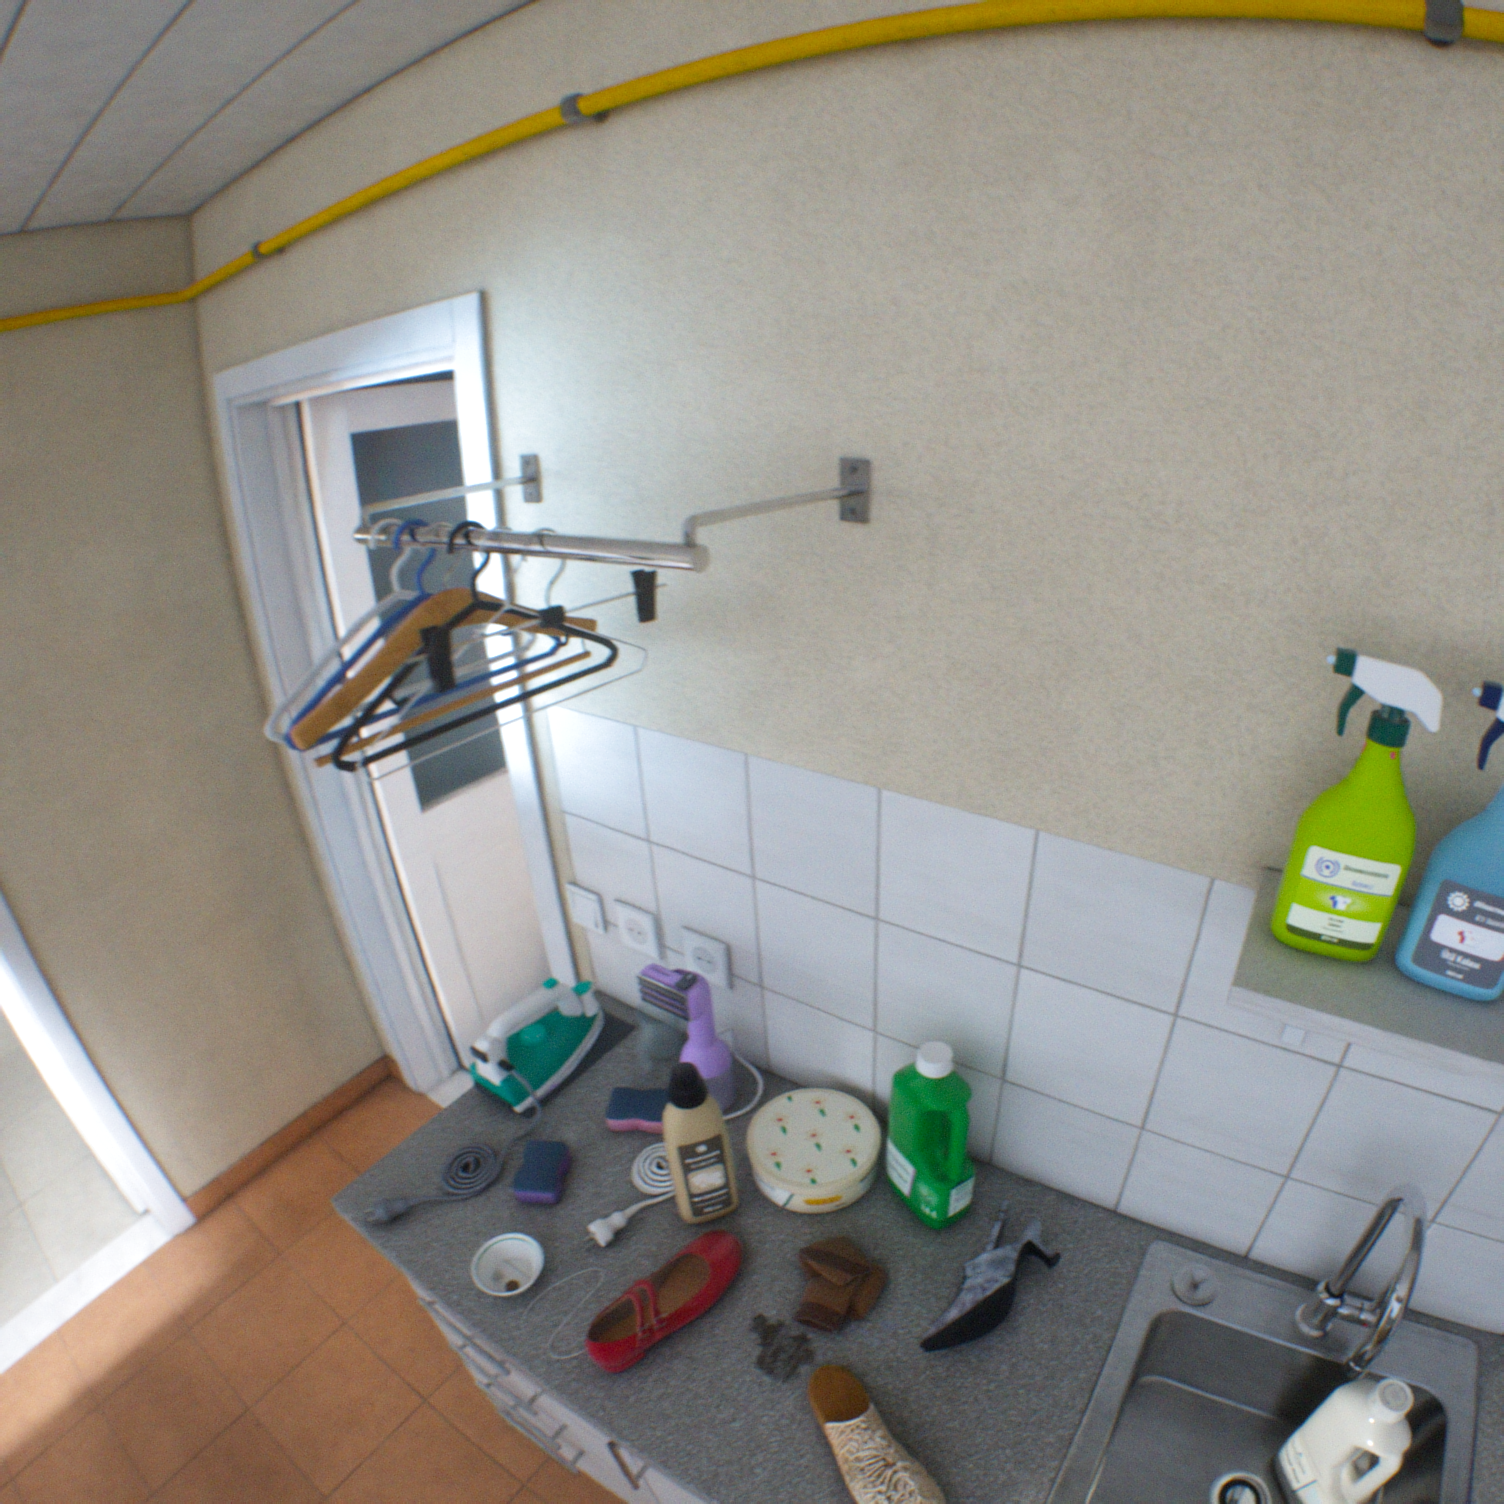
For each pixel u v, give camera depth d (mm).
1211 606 751
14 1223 1672
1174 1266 1068
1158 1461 964
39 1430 1198
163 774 1632
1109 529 765
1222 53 516
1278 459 664
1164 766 844
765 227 774
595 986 1557
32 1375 1311
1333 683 725
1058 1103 1117
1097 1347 966
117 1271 1656
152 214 1145
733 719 1095
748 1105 1326
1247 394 651
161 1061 1741
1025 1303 1026
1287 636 728
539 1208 1118
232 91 752
